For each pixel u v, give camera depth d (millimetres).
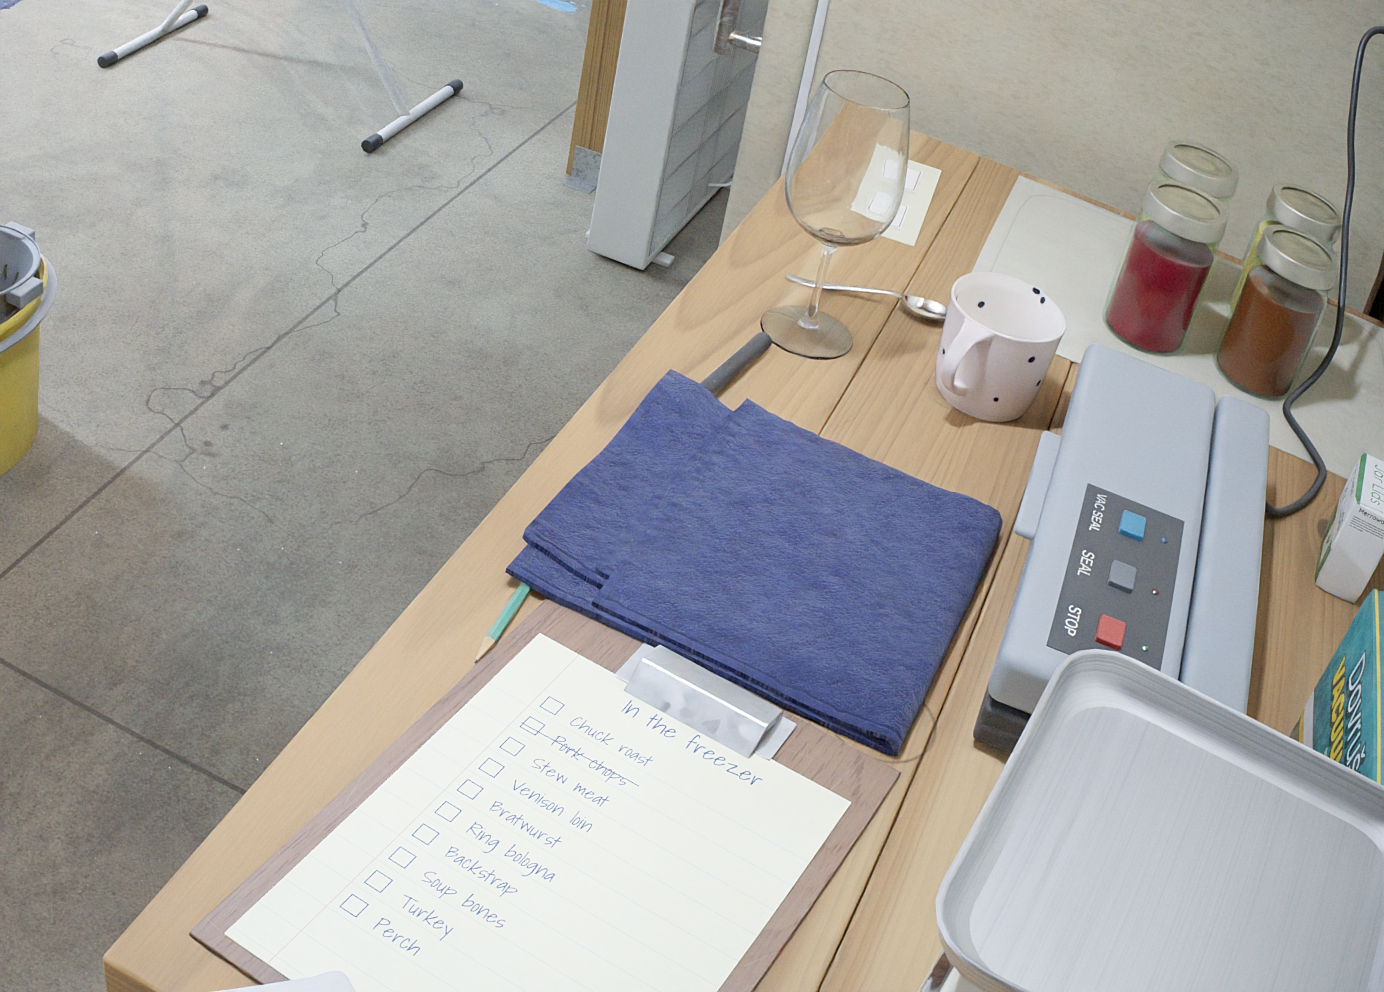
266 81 3411
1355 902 582
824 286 1261
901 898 798
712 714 873
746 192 1740
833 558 980
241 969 722
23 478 2305
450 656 903
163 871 1799
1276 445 1178
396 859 782
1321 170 1405
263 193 3023
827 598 951
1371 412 1242
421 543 2297
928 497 1039
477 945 747
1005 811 605
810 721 893
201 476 2356
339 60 3532
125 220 2897
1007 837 599
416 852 787
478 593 946
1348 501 1020
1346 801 622
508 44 3703
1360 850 605
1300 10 1335
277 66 3477
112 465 2352
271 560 2233
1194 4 1388
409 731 851
